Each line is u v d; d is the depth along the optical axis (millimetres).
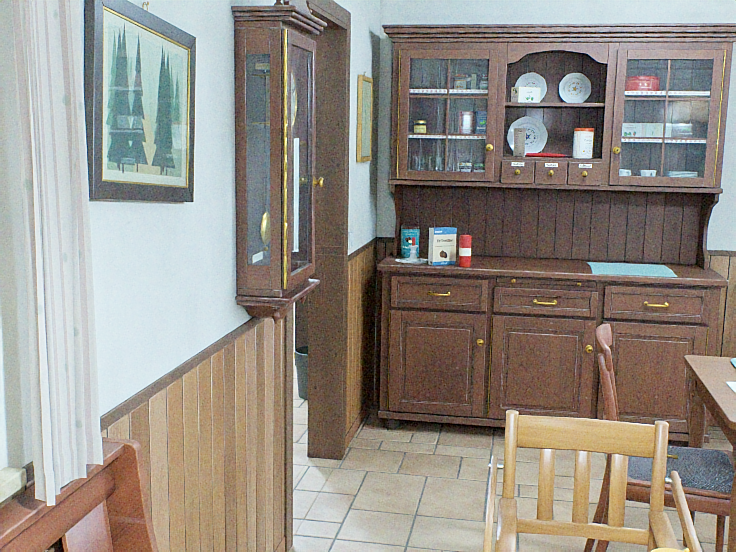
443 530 3409
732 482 2755
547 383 4325
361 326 4527
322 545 3266
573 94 4521
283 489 3131
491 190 4697
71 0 1368
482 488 3823
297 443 4343
